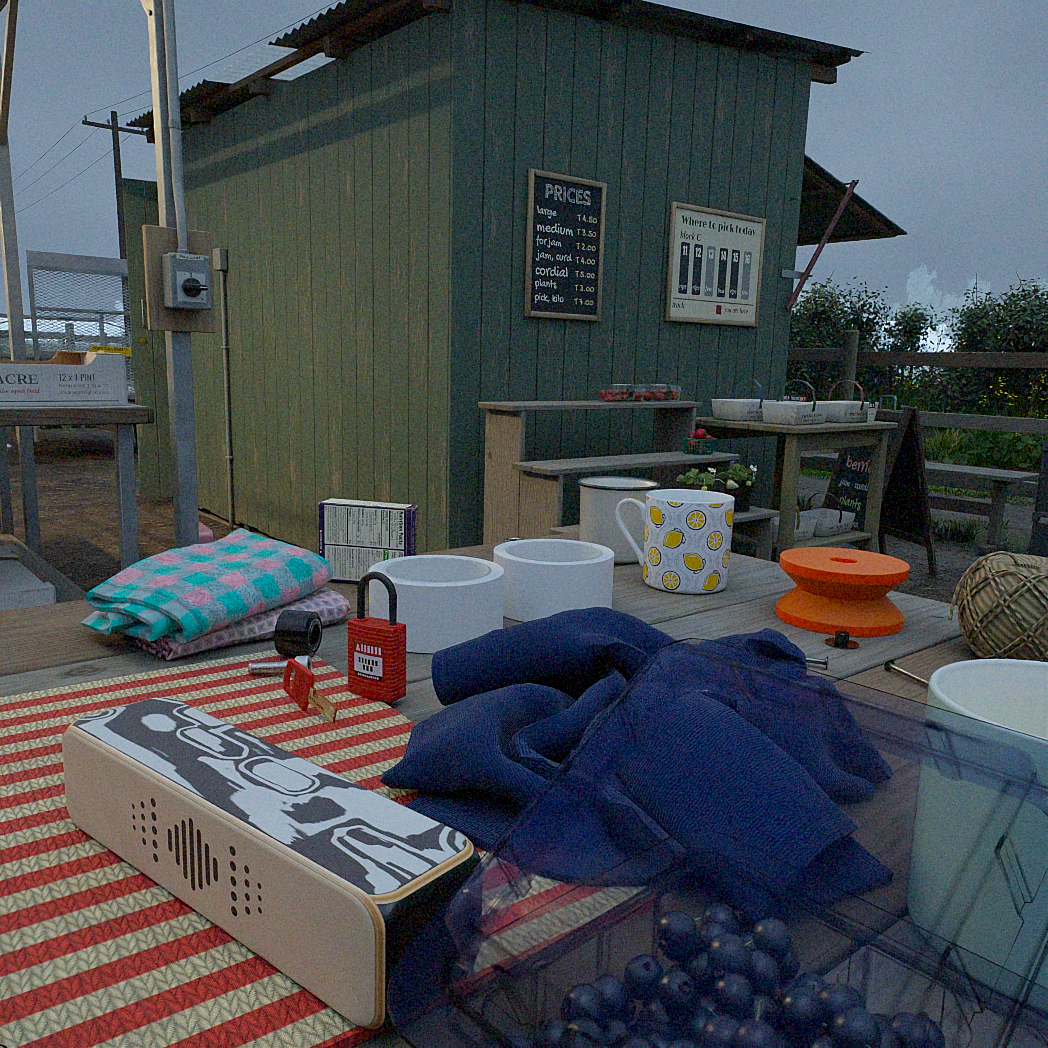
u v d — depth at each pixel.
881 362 5.749
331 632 0.676
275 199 4.322
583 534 0.940
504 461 3.261
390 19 3.589
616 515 0.861
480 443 3.496
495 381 3.495
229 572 0.646
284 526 4.607
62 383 2.105
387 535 0.802
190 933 0.320
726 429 4.121
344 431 4.021
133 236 5.575
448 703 0.486
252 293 4.628
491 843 0.374
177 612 0.594
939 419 5.501
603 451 3.929
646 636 0.488
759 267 4.380
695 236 4.064
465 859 0.291
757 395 4.558
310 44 3.848
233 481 5.067
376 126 3.579
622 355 3.910
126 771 0.350
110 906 0.334
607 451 3.945
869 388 14.098
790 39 4.192
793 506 3.660
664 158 3.882
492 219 3.367
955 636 0.717
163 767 0.345
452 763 0.398
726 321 4.286
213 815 0.314
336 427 4.076
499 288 3.437
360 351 3.845
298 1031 0.275
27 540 3.587
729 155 4.140
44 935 0.317
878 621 0.706
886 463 4.312
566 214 3.572
